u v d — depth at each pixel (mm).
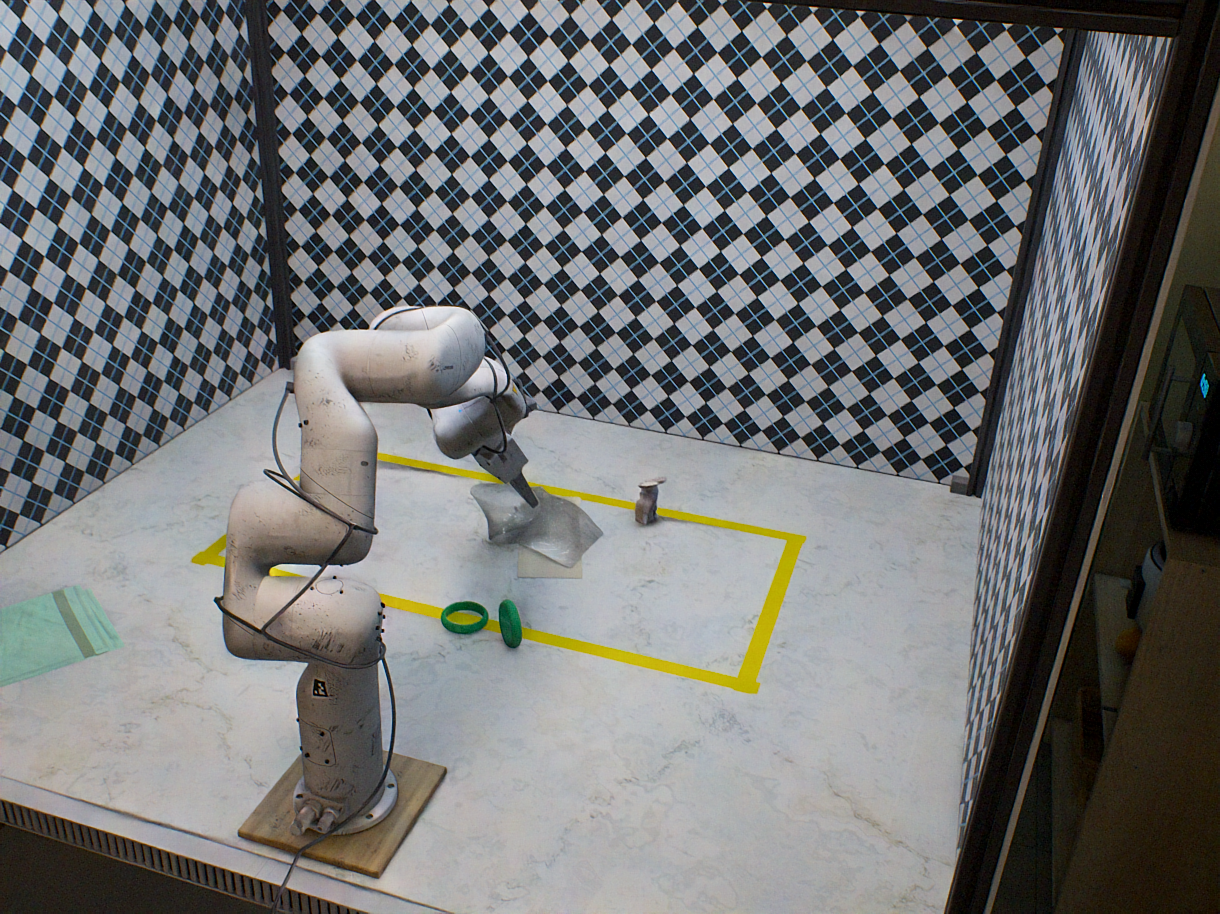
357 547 1286
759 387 2289
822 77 2001
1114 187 1128
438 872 1352
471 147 2256
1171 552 1779
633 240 2236
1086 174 1419
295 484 1260
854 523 2111
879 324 2159
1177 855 1986
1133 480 2342
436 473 2203
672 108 2103
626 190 2197
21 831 1996
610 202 2217
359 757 1356
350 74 2267
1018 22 744
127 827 1394
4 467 1866
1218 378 1707
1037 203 1961
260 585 1282
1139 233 776
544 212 2268
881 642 1793
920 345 2153
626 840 1410
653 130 2131
